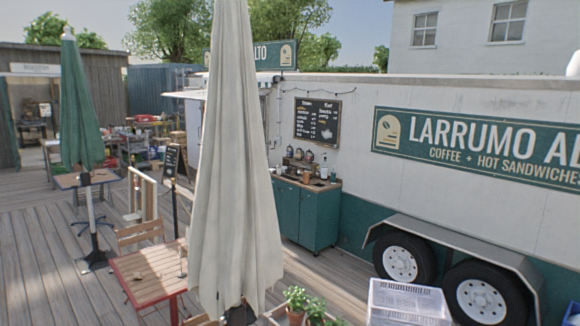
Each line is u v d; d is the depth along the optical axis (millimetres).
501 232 2777
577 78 2432
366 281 3541
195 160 6583
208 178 1279
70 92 3201
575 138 2327
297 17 13296
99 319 2878
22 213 5001
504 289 2574
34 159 8136
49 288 3276
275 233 1402
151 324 2838
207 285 1317
